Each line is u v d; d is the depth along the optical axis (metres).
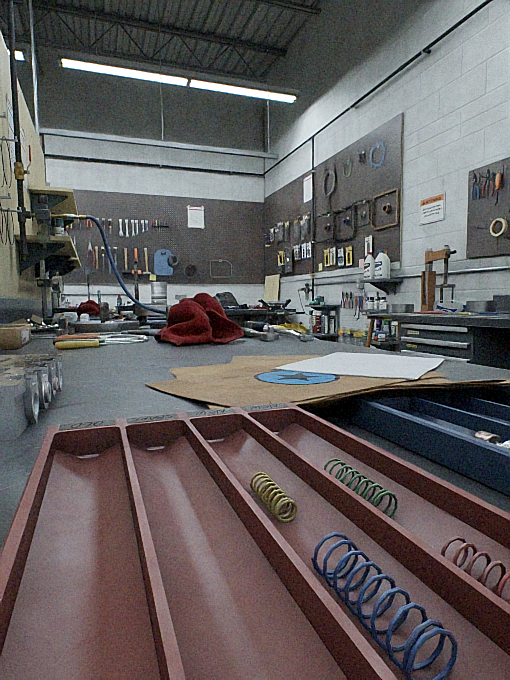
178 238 5.976
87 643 0.092
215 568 0.117
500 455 0.168
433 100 3.201
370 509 0.122
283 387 0.359
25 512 0.122
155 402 0.332
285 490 0.160
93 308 1.944
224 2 4.658
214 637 0.092
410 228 3.489
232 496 0.140
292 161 5.461
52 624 0.095
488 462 0.173
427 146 3.277
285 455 0.175
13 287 1.721
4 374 0.288
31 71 5.250
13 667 0.081
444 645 0.087
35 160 2.611
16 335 0.739
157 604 0.084
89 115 5.502
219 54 5.568
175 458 0.196
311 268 5.061
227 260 6.211
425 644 0.089
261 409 0.235
